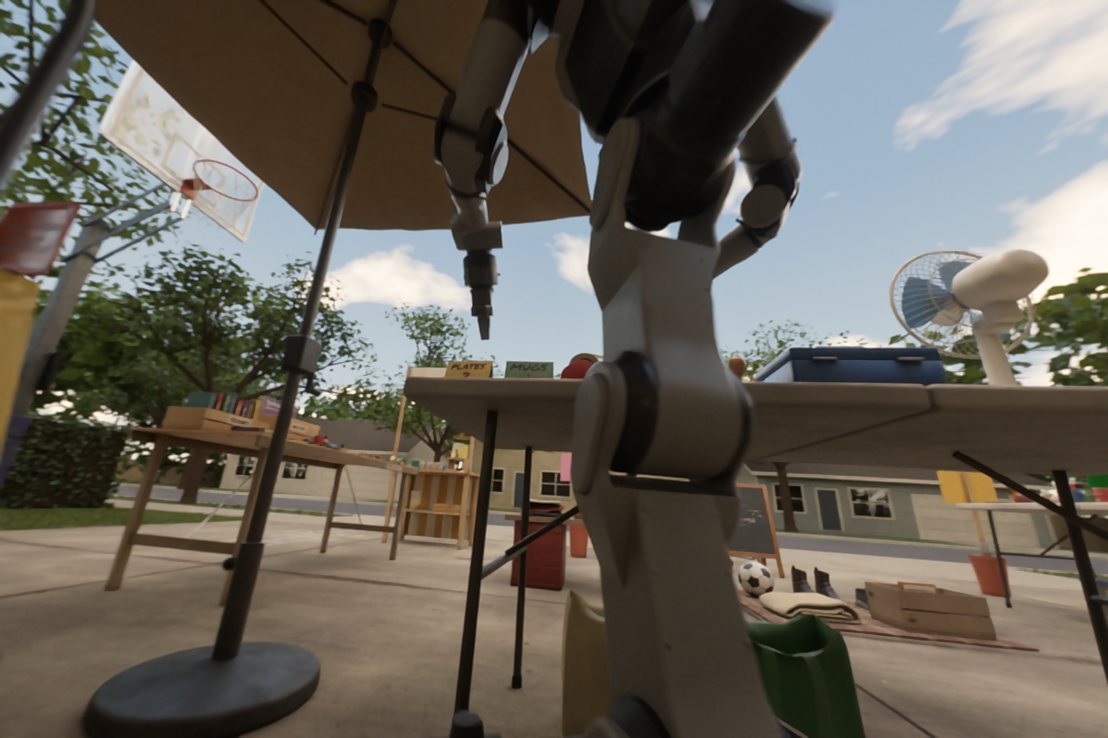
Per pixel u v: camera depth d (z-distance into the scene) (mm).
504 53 666
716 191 533
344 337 10956
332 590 2124
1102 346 8195
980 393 612
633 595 405
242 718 861
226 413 2104
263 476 1153
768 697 816
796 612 2151
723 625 380
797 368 748
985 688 1400
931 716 1162
